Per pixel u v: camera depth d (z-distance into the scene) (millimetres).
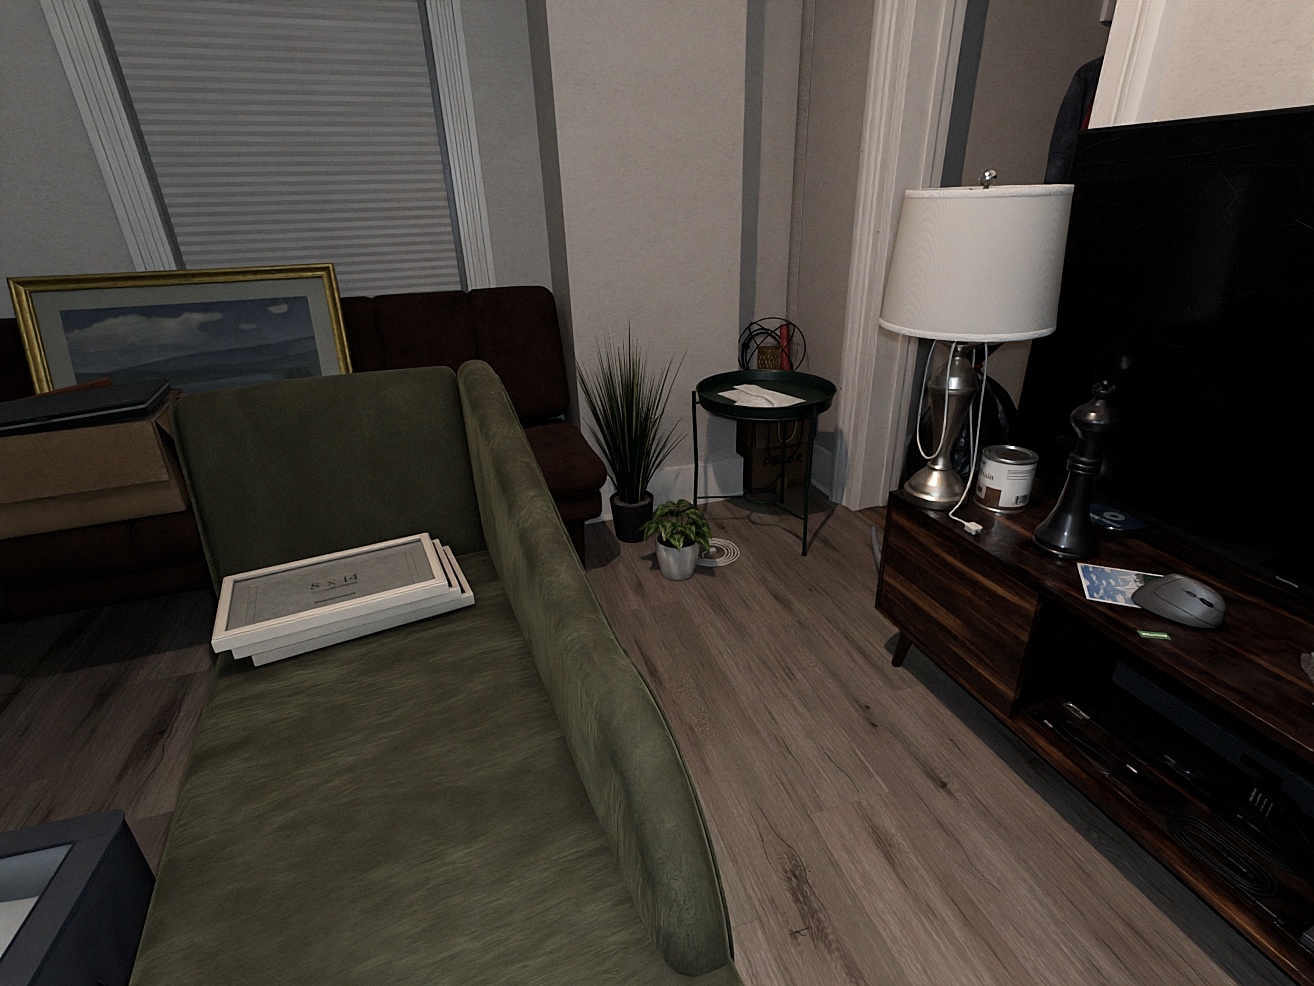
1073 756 1229
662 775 750
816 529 2439
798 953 1112
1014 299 1199
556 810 903
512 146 2276
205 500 1348
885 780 1421
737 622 1939
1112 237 1256
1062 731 1278
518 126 2259
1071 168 1316
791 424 2640
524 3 2135
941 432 1446
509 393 2266
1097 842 1282
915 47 1952
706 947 711
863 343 2337
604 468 1969
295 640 1195
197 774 980
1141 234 1205
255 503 1377
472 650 1216
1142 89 1332
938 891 1201
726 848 1286
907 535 1537
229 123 2029
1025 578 1232
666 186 2177
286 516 1400
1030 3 2197
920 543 1498
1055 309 1256
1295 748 869
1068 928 1140
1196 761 1209
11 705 1719
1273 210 1016
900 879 1223
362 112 2118
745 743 1522
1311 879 1011
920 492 1489
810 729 1556
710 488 2656
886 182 2099
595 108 2025
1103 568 1241
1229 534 1137
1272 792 1098
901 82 1984
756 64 2423
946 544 1418
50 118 1897
